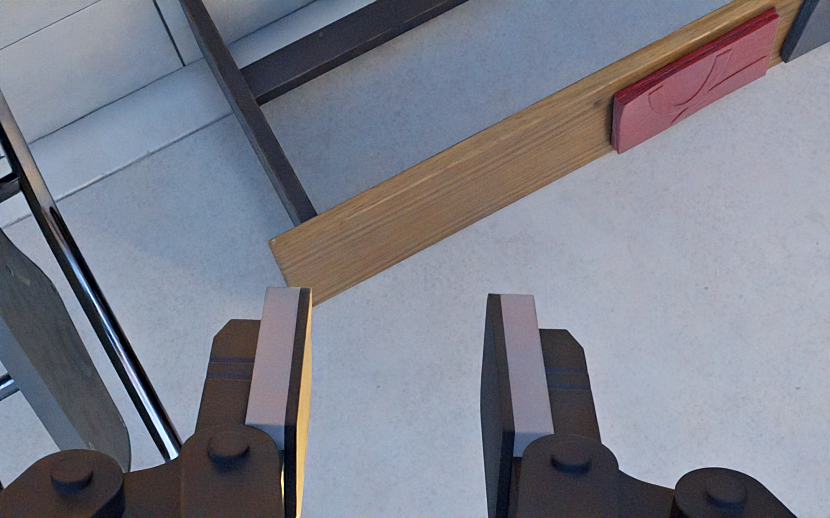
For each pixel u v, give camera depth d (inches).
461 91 85.00
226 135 84.96
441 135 84.21
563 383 8.19
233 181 84.04
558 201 82.57
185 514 6.80
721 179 82.44
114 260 82.94
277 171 73.44
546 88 84.77
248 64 85.74
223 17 83.49
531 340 8.26
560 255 81.57
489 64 85.44
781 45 80.85
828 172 82.21
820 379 78.59
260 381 7.81
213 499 6.90
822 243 80.95
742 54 76.53
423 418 79.13
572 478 7.15
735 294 80.32
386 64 85.81
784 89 83.92
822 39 80.99
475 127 84.25
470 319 80.71
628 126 77.54
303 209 72.73
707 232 81.51
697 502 7.03
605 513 6.93
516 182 79.00
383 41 80.27
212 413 7.81
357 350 80.52
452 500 77.67
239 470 7.10
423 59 85.77
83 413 47.27
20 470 79.47
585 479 7.14
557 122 74.11
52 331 49.13
